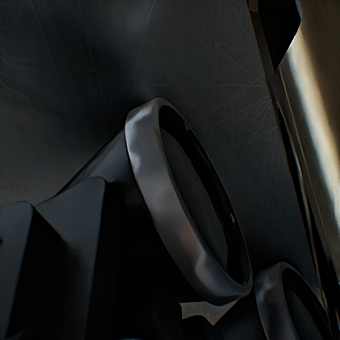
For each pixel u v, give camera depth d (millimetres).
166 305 153
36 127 180
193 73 174
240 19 167
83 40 168
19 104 176
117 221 152
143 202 153
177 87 176
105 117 180
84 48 169
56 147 184
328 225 108
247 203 199
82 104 177
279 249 210
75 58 170
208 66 174
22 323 130
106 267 142
